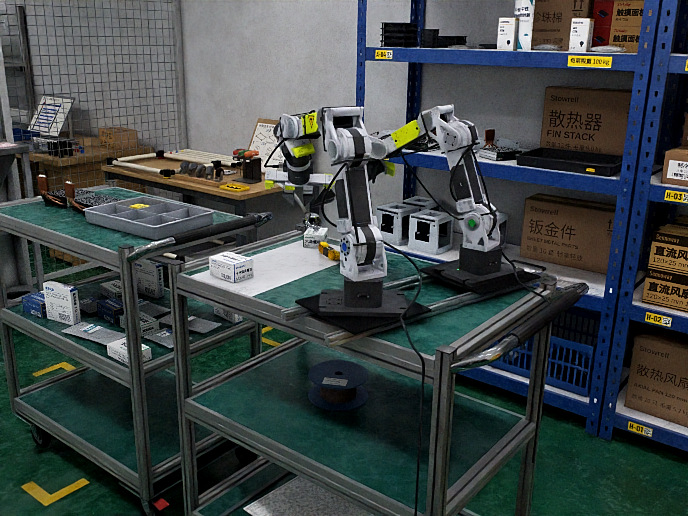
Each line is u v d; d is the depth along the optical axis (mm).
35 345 3372
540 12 2679
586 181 2466
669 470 2468
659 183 2353
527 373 2851
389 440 1640
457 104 3221
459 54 2658
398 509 1414
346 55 3549
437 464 1321
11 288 3718
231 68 4086
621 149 2657
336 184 1414
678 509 2263
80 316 2326
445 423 1289
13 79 5677
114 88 4847
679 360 2481
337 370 1836
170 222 1999
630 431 2581
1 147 3349
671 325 2398
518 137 3073
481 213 1591
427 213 3078
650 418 2575
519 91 3021
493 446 1623
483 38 3067
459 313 1483
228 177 3752
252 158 3585
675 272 2398
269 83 3925
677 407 2523
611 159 2672
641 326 2899
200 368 3166
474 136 1579
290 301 1536
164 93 4521
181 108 4392
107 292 2491
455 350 1259
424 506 1412
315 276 1697
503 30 2566
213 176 3577
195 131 4417
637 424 2557
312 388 1867
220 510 1922
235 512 1915
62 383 2601
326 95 3690
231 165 3956
